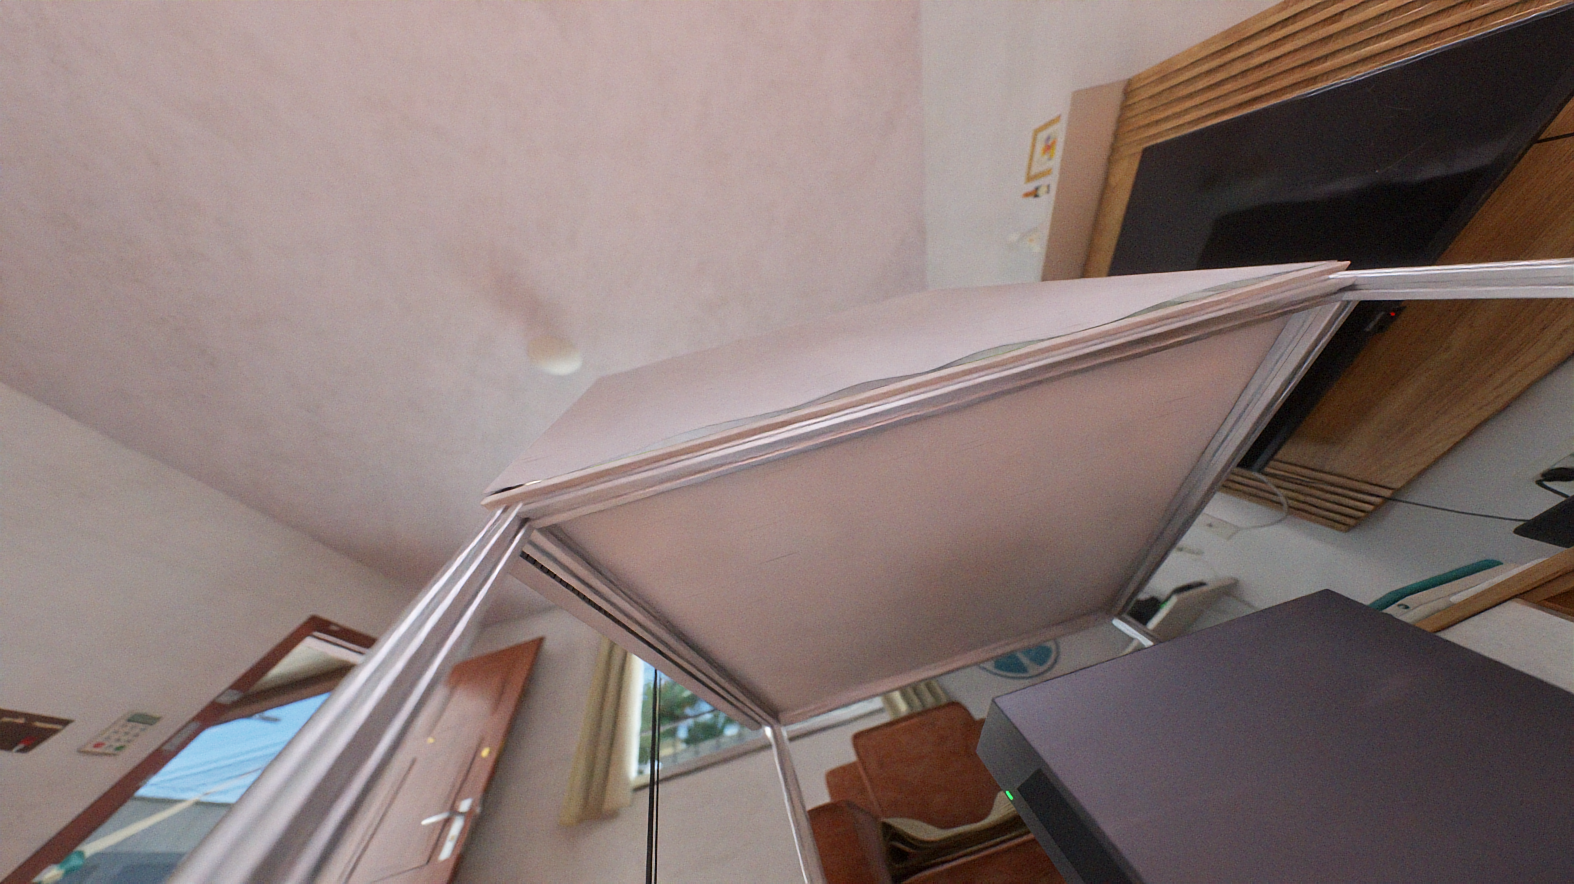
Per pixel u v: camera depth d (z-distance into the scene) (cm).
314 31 109.3
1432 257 61.2
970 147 140.0
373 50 113.6
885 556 59.1
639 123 136.0
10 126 108.2
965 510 56.0
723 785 161.8
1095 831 27.1
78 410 152.8
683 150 143.3
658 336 184.3
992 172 136.6
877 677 93.8
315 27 108.9
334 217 134.1
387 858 147.7
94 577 141.6
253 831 13.8
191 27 104.6
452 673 230.0
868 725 169.8
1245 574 120.8
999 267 152.4
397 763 184.7
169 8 102.1
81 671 130.5
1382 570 92.0
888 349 52.3
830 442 38.0
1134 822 26.1
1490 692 27.8
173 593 157.4
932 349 45.9
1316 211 69.3
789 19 128.1
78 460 150.7
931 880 70.9
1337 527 93.7
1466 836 22.6
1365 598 97.2
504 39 117.7
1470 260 63.4
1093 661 172.2
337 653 208.6
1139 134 93.3
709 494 42.7
